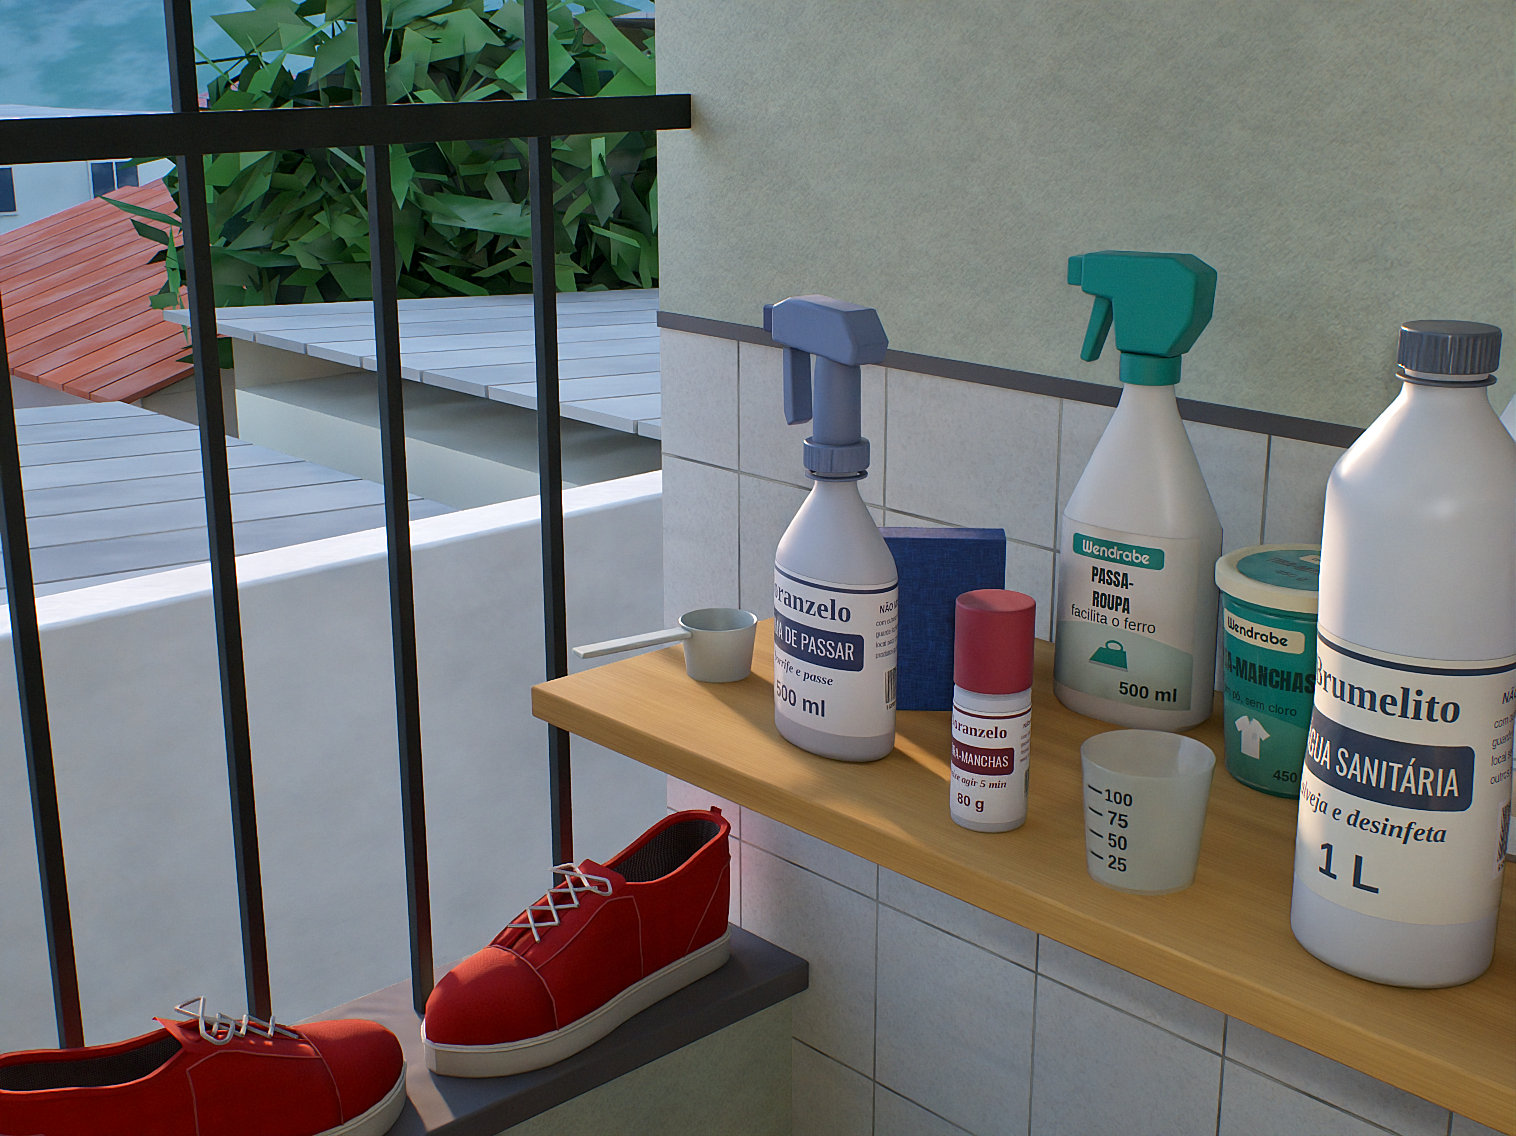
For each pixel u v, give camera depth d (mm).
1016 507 1241
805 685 1037
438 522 3256
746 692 1146
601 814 3512
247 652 2938
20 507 1119
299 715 3025
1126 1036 1259
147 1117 1146
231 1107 1176
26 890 2769
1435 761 764
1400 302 1017
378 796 3162
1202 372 1117
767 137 1345
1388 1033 761
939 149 1231
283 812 3042
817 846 1452
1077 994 1284
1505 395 984
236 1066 1178
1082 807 979
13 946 2773
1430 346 743
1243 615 974
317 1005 3163
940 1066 1397
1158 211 1118
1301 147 1042
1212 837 943
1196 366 1119
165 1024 1188
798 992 1482
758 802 1018
